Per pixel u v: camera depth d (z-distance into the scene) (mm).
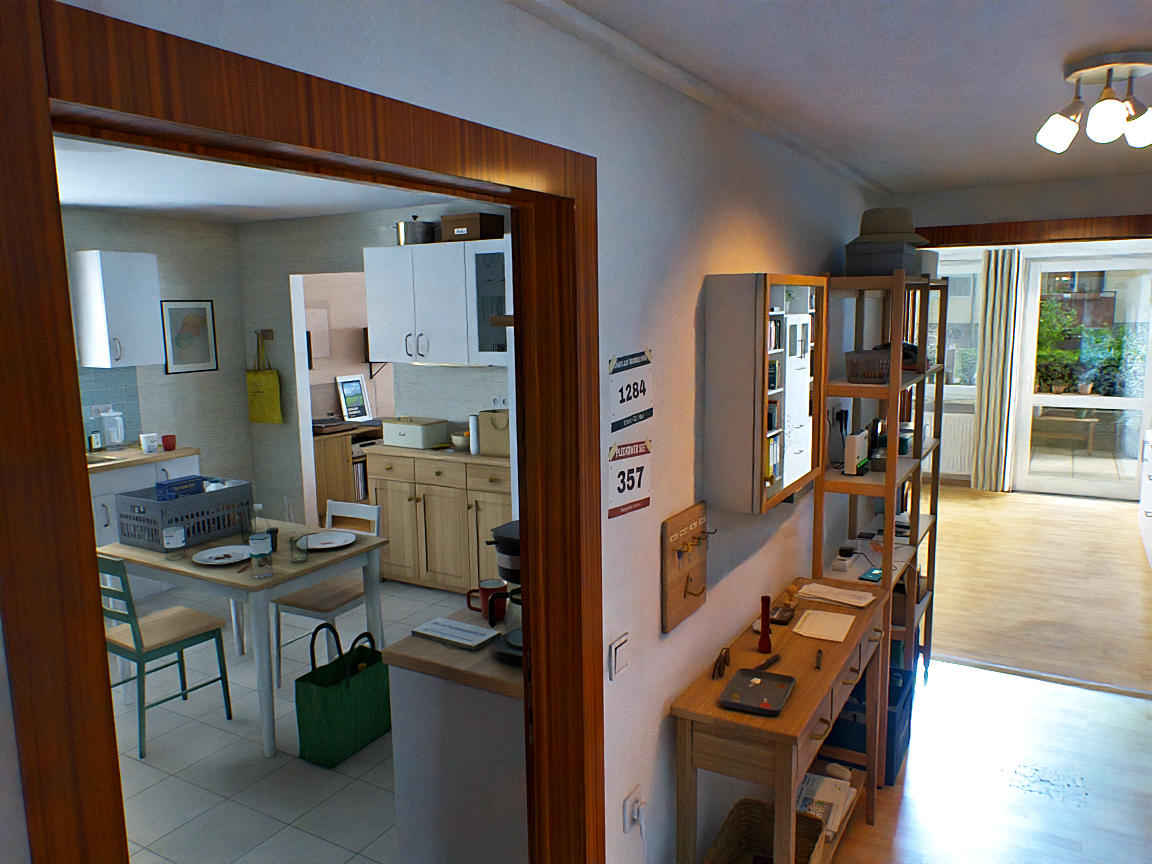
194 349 6125
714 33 1584
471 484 5047
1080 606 4950
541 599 1680
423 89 1180
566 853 1750
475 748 2108
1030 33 1616
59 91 752
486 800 2113
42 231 747
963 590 5254
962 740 3474
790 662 2269
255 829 2959
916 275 3462
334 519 7291
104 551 3755
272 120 950
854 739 3197
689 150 1988
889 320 4005
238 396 6489
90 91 775
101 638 816
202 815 3046
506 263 4505
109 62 789
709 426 2166
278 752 3471
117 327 5293
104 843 831
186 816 3042
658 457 1942
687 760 2052
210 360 6245
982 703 3787
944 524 6795
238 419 6502
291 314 6214
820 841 2276
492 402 5389
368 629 3913
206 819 3022
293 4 980
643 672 1943
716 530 2141
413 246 5126
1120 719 3623
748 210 2366
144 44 817
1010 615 4828
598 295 1626
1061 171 3411
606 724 1796
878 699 2849
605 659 1773
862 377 3031
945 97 2120
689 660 2188
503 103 1344
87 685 807
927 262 3528
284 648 4535
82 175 4027
